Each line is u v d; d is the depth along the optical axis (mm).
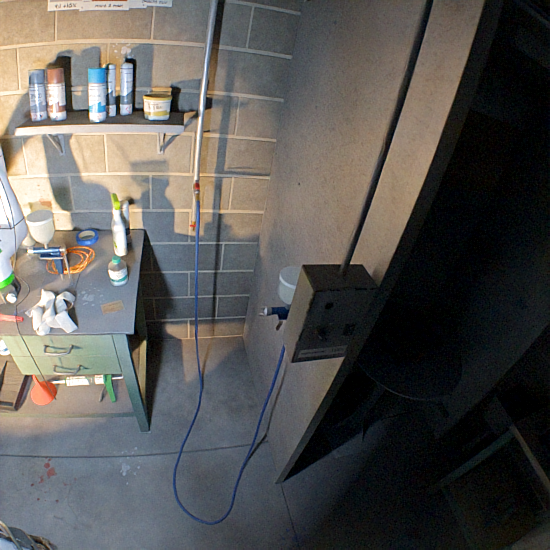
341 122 909
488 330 1569
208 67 1138
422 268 1777
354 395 2096
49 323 986
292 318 796
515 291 1408
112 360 1237
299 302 750
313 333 746
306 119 1156
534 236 1295
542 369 1514
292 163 1312
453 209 1537
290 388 1389
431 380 1312
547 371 1481
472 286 1683
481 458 1263
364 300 730
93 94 1009
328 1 916
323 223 1056
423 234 1614
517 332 1391
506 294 1461
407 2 569
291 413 1380
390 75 669
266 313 1092
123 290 1259
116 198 1294
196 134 1310
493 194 1512
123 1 968
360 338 834
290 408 1392
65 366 1195
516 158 1349
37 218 993
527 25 480
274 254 1575
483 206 1573
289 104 1324
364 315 766
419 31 416
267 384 1746
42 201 1385
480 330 1622
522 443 1059
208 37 1061
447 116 491
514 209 1394
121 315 1155
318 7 992
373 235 787
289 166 1347
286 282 1004
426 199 595
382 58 689
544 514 1240
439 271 1844
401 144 662
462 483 1478
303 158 1199
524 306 1354
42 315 1015
